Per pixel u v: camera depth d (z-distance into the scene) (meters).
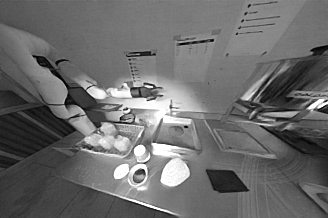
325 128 0.530
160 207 0.230
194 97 0.588
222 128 0.544
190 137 0.476
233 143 0.421
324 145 0.413
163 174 0.272
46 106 1.075
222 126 0.564
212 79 0.488
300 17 0.297
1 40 0.232
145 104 0.726
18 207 0.661
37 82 0.318
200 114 0.655
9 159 0.864
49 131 1.119
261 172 0.306
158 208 0.228
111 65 0.553
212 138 0.473
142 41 0.434
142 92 0.393
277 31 0.326
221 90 0.520
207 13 0.332
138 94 0.373
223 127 0.554
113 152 0.399
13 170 0.892
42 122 1.055
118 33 0.431
